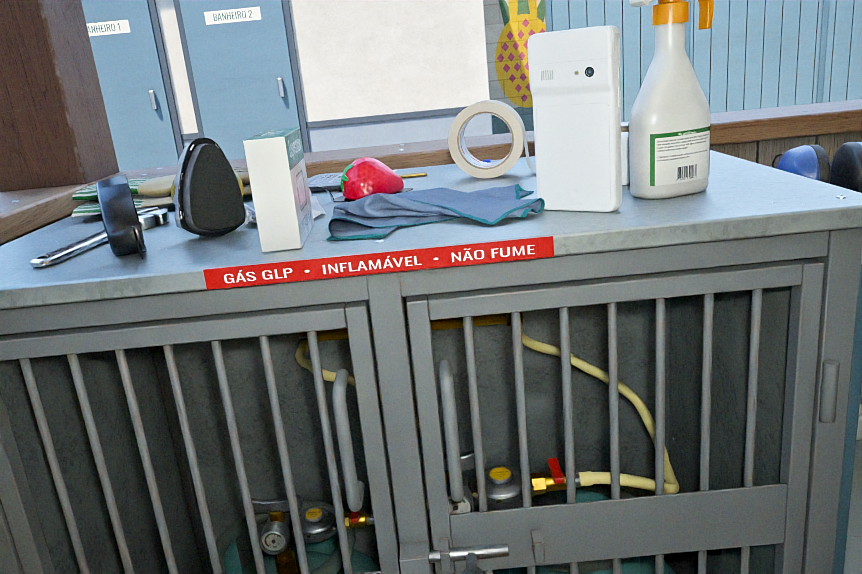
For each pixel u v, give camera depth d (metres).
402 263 0.606
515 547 0.723
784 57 7.884
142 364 1.085
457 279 0.634
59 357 0.853
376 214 0.715
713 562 1.039
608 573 0.927
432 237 0.633
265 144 0.609
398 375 0.659
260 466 1.218
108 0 5.297
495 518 0.712
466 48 5.490
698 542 0.726
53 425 0.826
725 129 1.104
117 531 0.714
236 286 0.609
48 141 1.095
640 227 0.602
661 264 0.634
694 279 0.639
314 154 1.209
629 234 0.603
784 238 0.629
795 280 0.641
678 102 0.671
